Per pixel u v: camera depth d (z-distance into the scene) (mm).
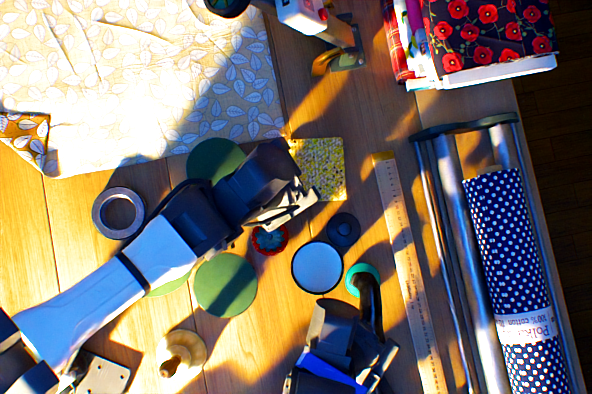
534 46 824
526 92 1976
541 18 832
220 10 735
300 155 1014
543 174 1948
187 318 984
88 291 585
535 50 824
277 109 1030
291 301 995
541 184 1944
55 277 981
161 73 1028
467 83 832
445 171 980
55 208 994
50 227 993
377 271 995
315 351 695
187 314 985
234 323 987
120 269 605
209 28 1041
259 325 988
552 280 1008
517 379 903
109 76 1023
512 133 996
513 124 1035
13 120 1004
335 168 1014
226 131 1022
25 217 990
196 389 972
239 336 985
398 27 1002
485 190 912
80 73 1021
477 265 960
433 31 826
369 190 1023
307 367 684
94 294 586
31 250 984
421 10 849
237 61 1036
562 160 1956
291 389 658
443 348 998
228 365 979
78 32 1029
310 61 1043
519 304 892
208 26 1041
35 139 1002
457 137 1041
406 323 1000
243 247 1001
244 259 908
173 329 981
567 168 1954
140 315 981
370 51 1051
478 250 967
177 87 1026
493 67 830
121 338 975
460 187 973
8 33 1023
